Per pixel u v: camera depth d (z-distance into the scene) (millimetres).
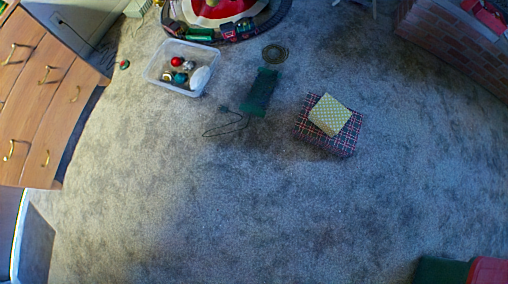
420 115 922
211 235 784
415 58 1027
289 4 1119
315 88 962
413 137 889
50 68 589
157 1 714
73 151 886
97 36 1077
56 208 793
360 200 814
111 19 1124
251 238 781
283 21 1089
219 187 839
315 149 880
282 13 1107
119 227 782
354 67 997
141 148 888
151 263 741
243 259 756
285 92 956
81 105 836
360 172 848
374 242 761
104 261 730
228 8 1088
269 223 797
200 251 764
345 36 1059
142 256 749
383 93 955
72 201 808
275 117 922
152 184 842
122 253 747
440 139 885
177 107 944
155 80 991
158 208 812
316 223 794
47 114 644
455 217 765
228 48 1036
